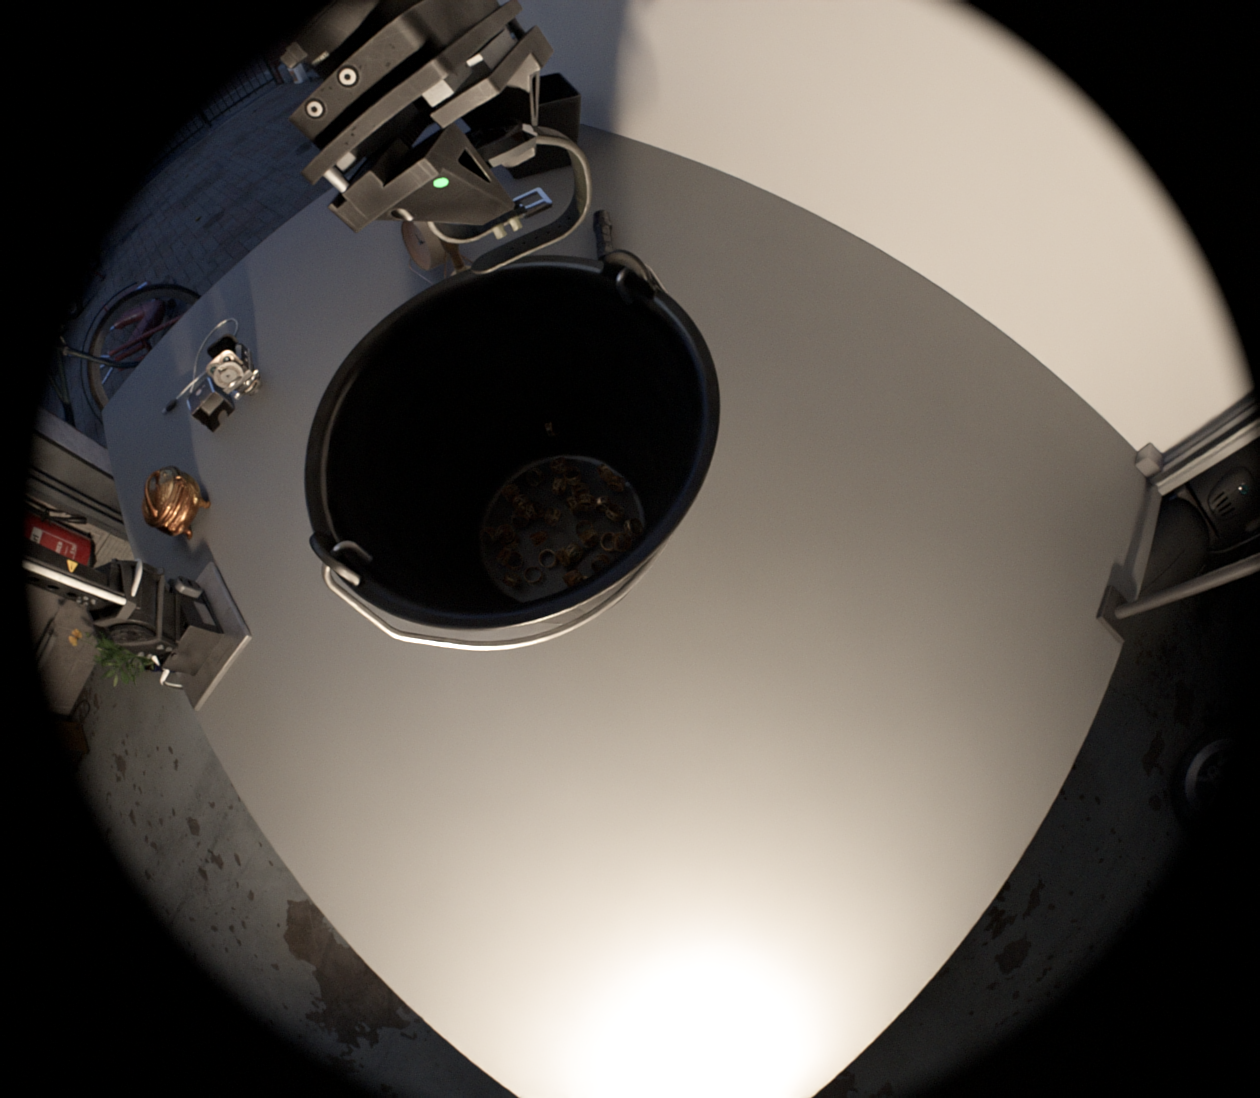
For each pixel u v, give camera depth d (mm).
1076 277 497
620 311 386
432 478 480
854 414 618
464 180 140
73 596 307
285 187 2450
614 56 701
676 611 542
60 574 264
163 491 527
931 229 630
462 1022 381
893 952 397
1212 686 1158
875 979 387
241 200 2499
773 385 635
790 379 638
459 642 341
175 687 532
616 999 396
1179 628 1254
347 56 97
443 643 333
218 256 2232
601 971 409
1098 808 1085
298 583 567
